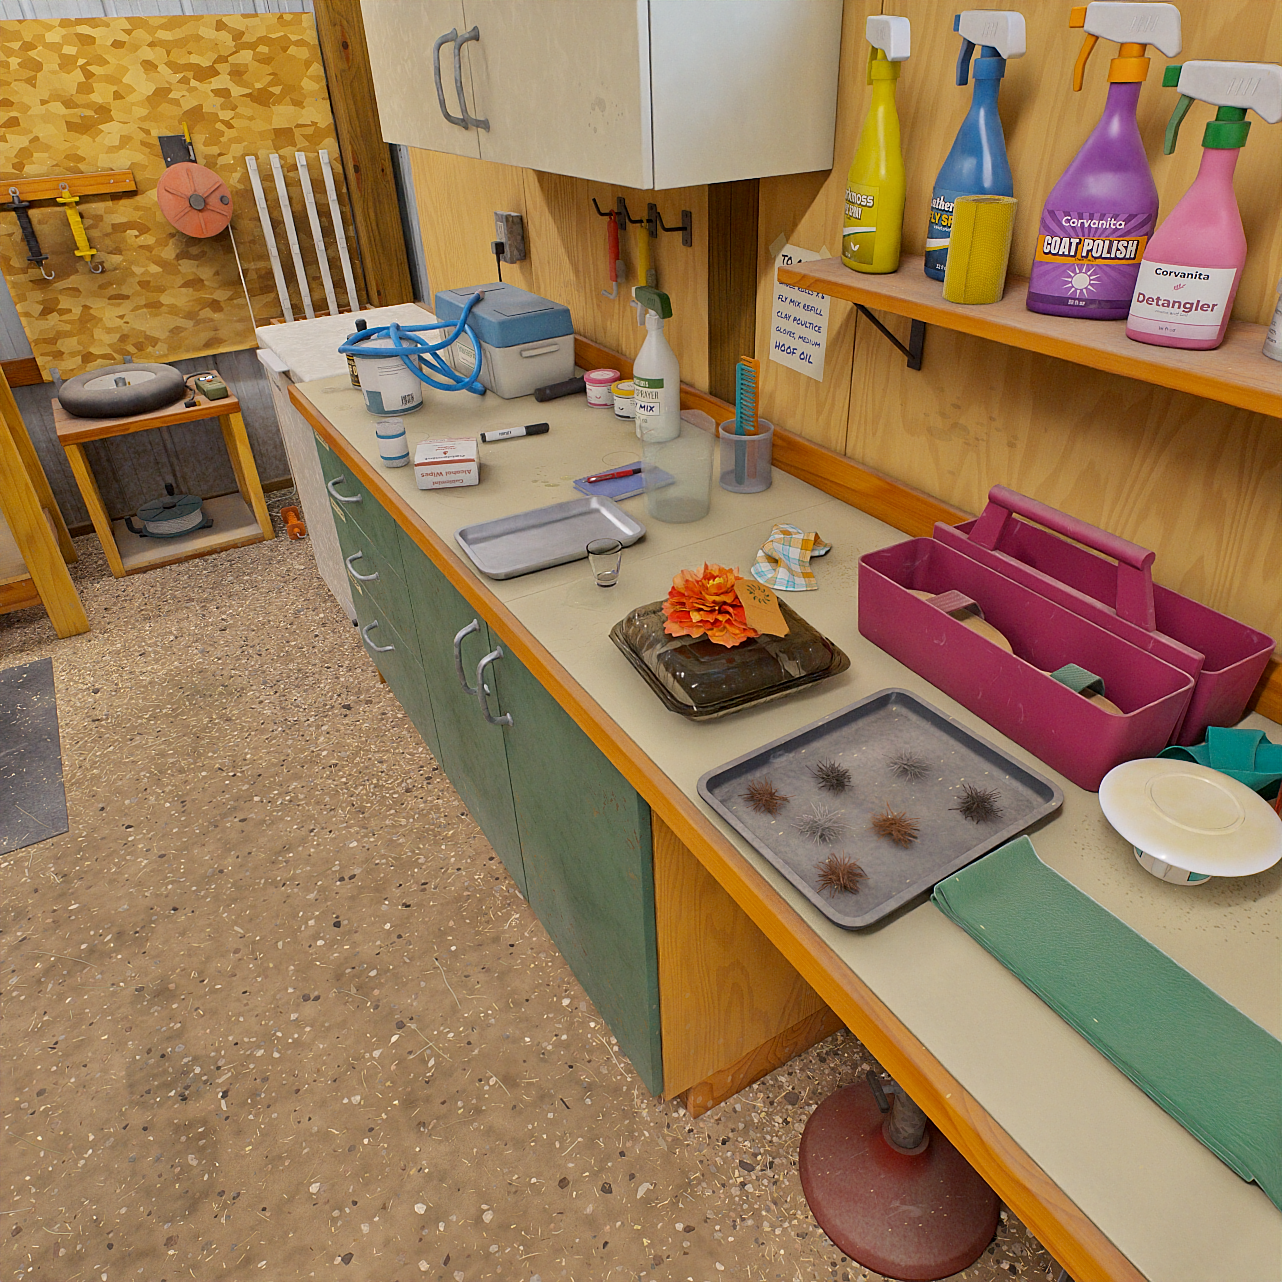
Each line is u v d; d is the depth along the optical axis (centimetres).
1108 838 87.3
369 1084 160.6
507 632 124.6
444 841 209.4
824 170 135.4
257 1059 165.4
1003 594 109.1
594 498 151.9
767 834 88.8
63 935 190.6
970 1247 133.0
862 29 121.8
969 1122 65.3
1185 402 100.2
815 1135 146.7
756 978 142.7
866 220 112.5
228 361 354.2
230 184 323.7
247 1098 159.3
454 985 177.0
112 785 229.7
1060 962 74.3
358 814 217.9
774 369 159.6
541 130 138.7
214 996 176.8
